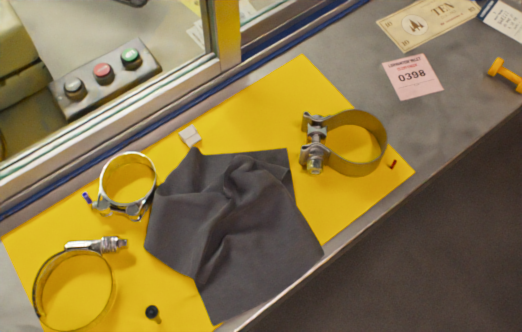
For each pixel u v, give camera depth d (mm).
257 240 522
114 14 759
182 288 503
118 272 510
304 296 1457
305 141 592
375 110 618
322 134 567
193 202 528
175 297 498
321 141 580
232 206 527
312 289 1468
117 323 485
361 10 702
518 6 712
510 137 1744
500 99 630
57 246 522
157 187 543
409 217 1587
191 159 554
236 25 578
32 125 657
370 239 1548
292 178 567
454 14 701
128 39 734
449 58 662
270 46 650
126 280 506
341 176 569
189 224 527
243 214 532
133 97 575
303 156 558
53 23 747
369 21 692
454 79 644
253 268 511
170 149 583
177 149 583
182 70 596
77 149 553
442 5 709
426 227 1571
